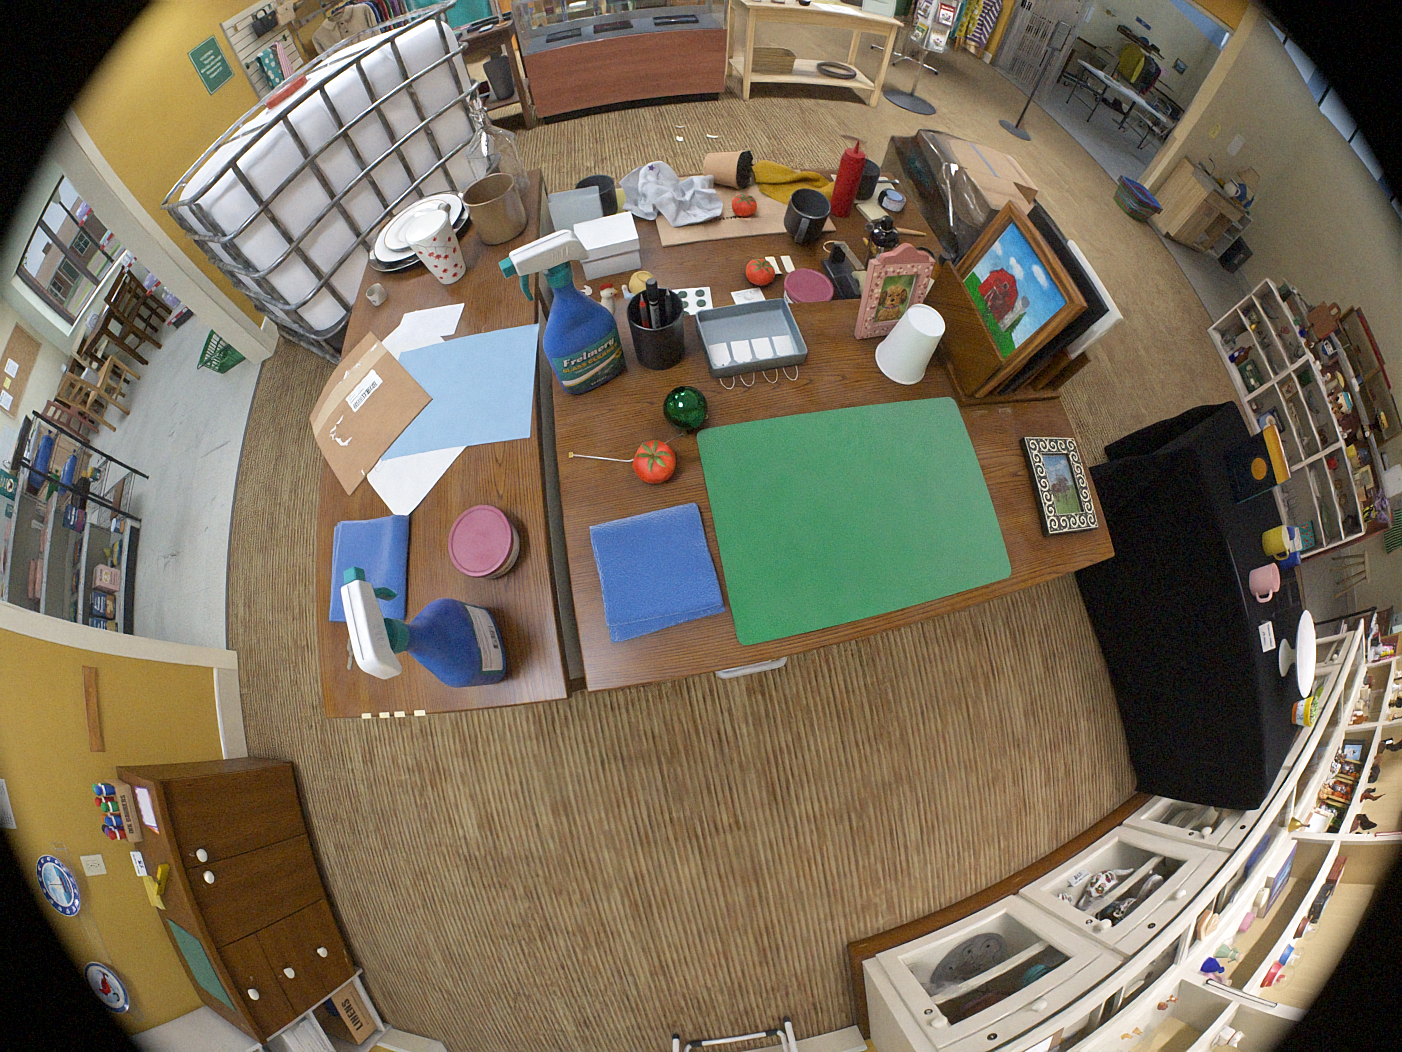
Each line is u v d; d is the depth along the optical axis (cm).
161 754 73.4
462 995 102.0
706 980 110.1
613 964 111.2
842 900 118.6
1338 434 89.0
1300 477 141.5
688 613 58.5
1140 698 117.0
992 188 120.2
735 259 87.3
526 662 57.5
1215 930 37.0
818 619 59.2
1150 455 93.4
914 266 58.9
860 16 155.9
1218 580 78.0
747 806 127.6
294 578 141.9
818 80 212.2
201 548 143.4
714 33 170.2
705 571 59.9
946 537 62.2
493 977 106.2
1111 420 165.7
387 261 72.9
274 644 134.6
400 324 71.6
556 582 62.8
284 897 82.6
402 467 64.0
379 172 111.1
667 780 129.5
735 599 59.7
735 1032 103.0
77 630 45.5
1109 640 130.4
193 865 51.5
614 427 66.0
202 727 100.4
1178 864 86.3
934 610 59.8
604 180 85.5
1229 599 74.4
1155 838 88.3
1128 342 180.6
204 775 73.9
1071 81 345.1
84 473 97.6
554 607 59.5
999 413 68.1
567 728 132.9
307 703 129.7
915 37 178.9
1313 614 138.3
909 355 63.2
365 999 89.4
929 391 68.6
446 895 114.8
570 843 123.1
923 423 66.7
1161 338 185.2
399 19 84.0
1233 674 73.6
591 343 57.9
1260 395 165.0
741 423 66.0
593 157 202.2
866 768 130.5
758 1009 106.2
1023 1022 49.9
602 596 59.9
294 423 159.7
